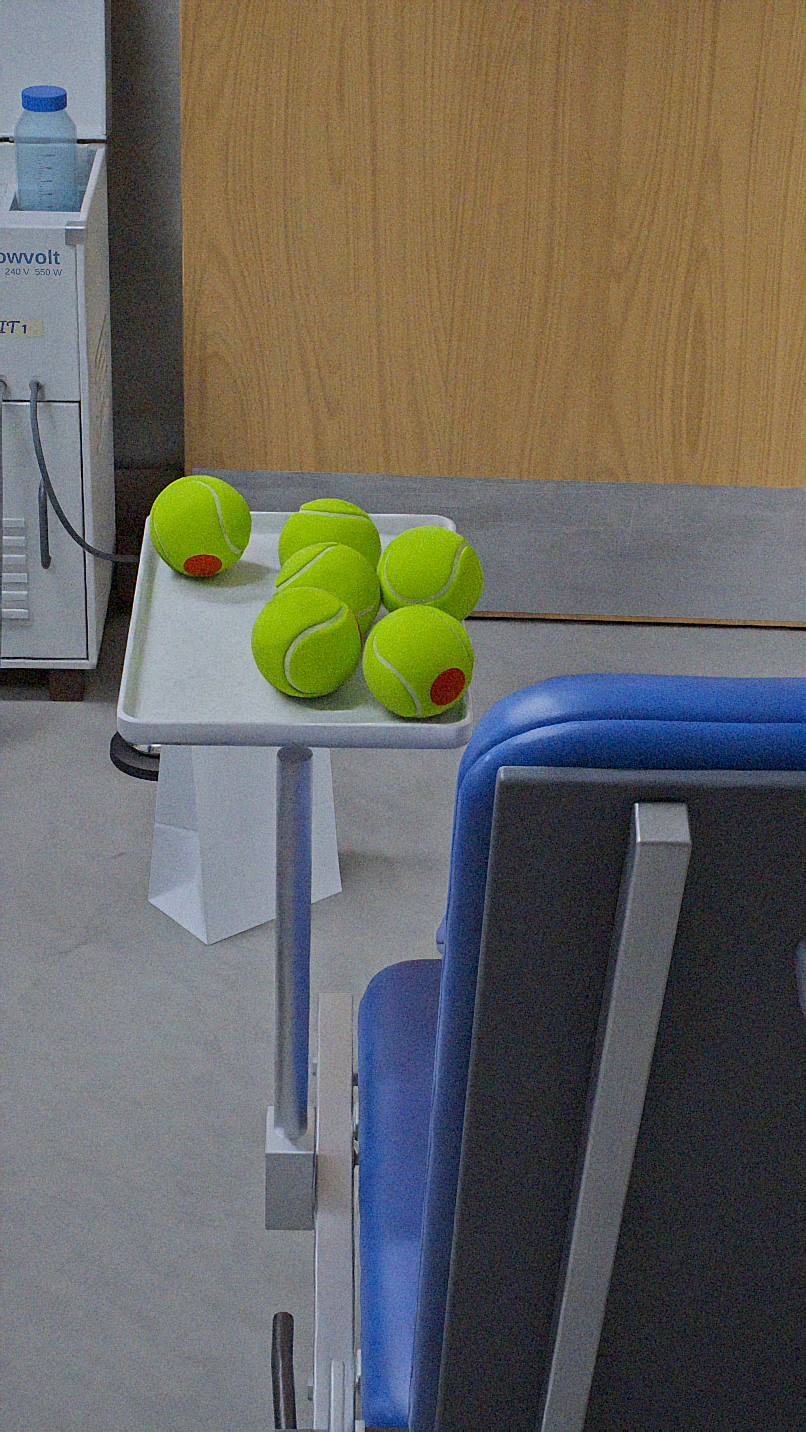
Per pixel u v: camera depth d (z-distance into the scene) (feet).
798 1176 3.693
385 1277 5.082
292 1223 5.640
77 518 10.318
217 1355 7.429
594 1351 3.931
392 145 10.475
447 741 5.128
